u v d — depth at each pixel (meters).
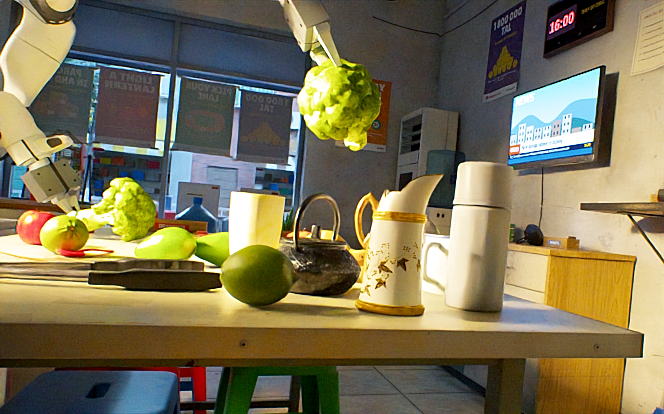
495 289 0.609
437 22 4.498
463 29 4.149
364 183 4.350
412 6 4.421
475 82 3.886
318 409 1.709
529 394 2.242
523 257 2.366
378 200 4.394
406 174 4.163
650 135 2.307
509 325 0.539
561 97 2.696
